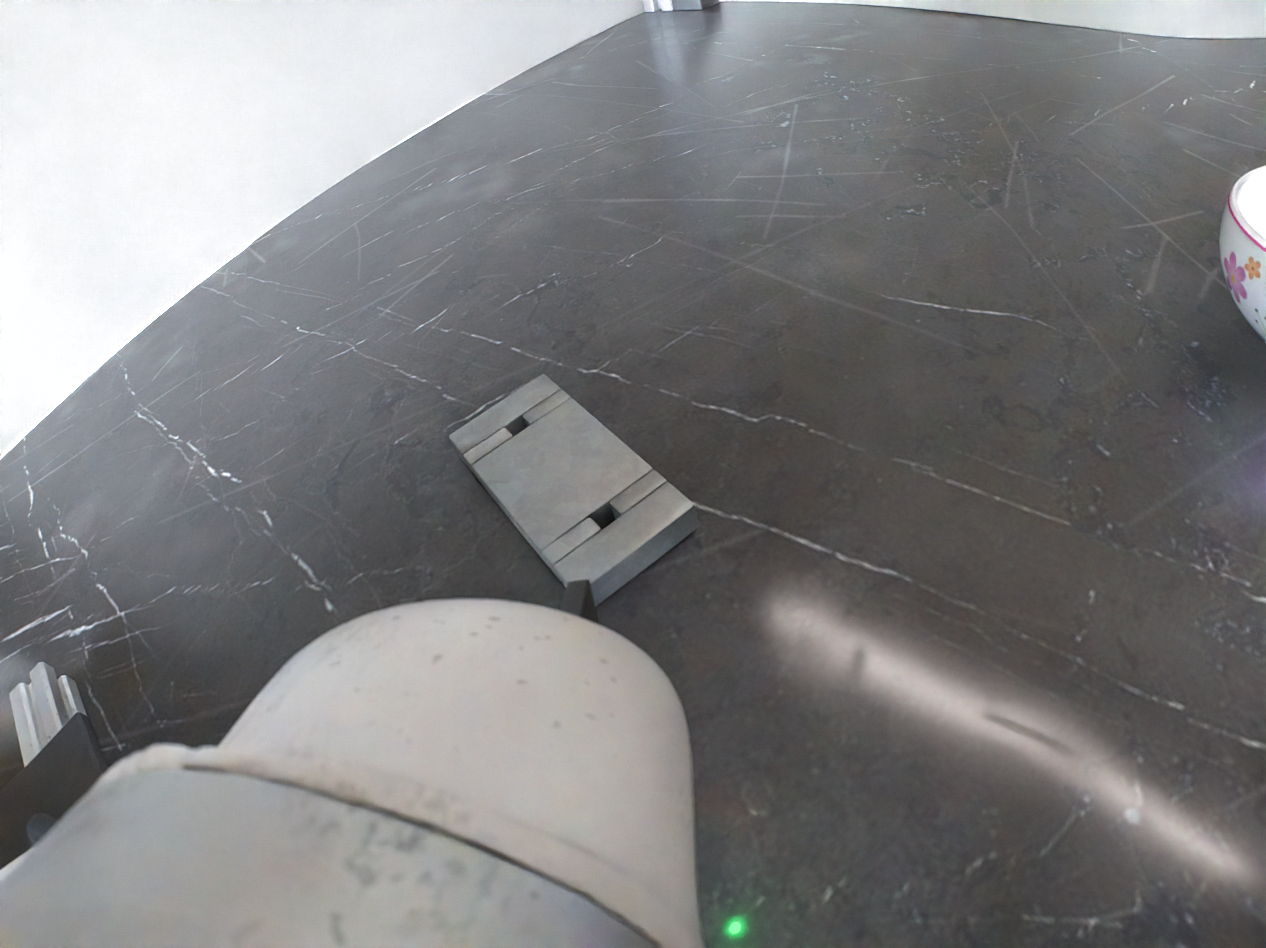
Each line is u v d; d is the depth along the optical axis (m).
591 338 0.278
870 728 0.153
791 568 0.187
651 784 0.074
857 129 0.360
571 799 0.065
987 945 0.114
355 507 0.244
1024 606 0.162
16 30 0.290
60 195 0.341
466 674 0.079
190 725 0.194
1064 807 0.128
